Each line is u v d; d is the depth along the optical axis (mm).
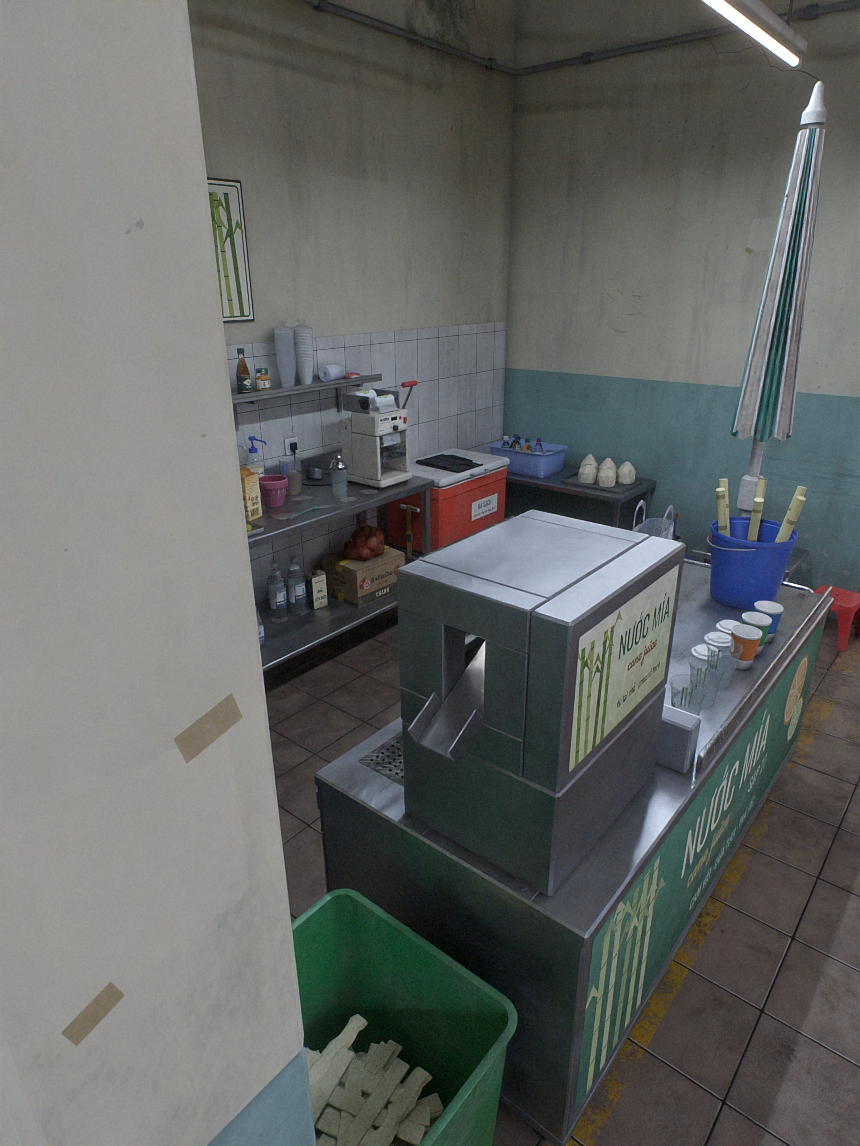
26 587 331
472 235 4426
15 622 331
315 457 3843
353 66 3456
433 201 4094
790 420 2466
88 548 350
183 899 453
